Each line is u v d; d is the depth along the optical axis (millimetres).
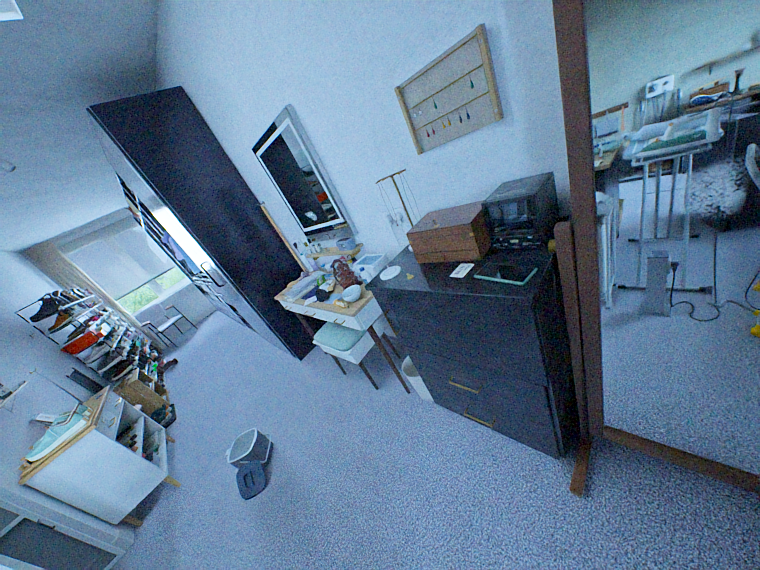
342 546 1129
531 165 802
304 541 1212
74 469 1494
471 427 1302
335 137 1232
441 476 1183
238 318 3834
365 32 860
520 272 675
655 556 750
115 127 1592
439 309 863
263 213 2224
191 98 1848
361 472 1364
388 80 912
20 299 2933
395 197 1233
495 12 642
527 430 991
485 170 898
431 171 1030
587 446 1004
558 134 715
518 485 1033
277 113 1380
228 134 1838
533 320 646
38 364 2295
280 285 2354
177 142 1805
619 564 769
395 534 1081
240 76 1379
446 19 709
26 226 3260
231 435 2079
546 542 874
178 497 1785
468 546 953
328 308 1456
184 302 5545
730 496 774
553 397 805
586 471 949
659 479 872
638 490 874
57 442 1466
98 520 1576
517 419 987
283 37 1066
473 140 862
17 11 1134
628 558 770
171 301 5393
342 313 1350
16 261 3679
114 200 4134
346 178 1362
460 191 1006
